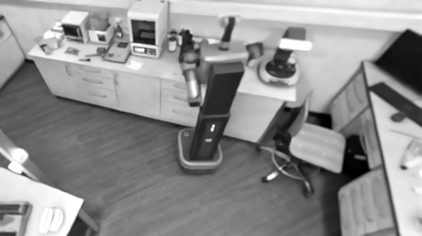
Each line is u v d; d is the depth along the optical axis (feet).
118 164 8.806
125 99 9.174
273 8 6.408
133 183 8.293
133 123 9.834
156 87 7.951
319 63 7.300
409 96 5.828
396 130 5.398
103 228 7.538
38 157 9.457
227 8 6.853
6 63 11.922
